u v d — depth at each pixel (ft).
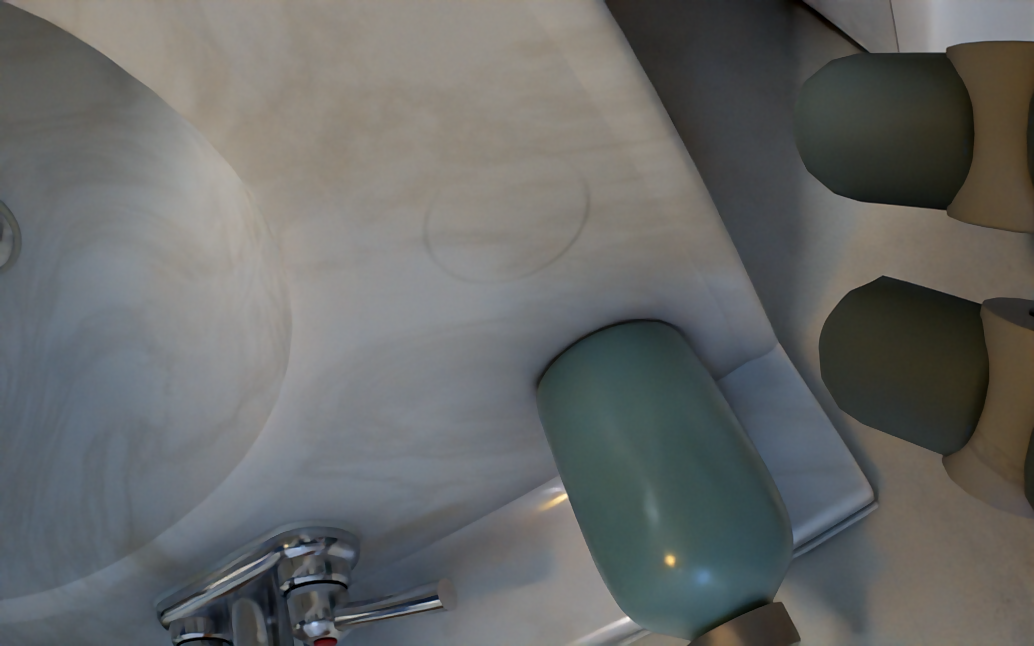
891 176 0.280
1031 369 0.219
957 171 0.253
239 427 0.919
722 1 1.689
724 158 1.436
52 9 0.400
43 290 1.078
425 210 0.660
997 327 0.236
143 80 0.482
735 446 0.756
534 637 1.067
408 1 0.495
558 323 0.853
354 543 1.080
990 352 0.240
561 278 0.793
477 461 1.047
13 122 0.838
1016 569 0.777
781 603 0.689
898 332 0.274
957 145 0.247
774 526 0.696
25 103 0.821
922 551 0.874
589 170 0.684
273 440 0.870
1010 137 0.226
